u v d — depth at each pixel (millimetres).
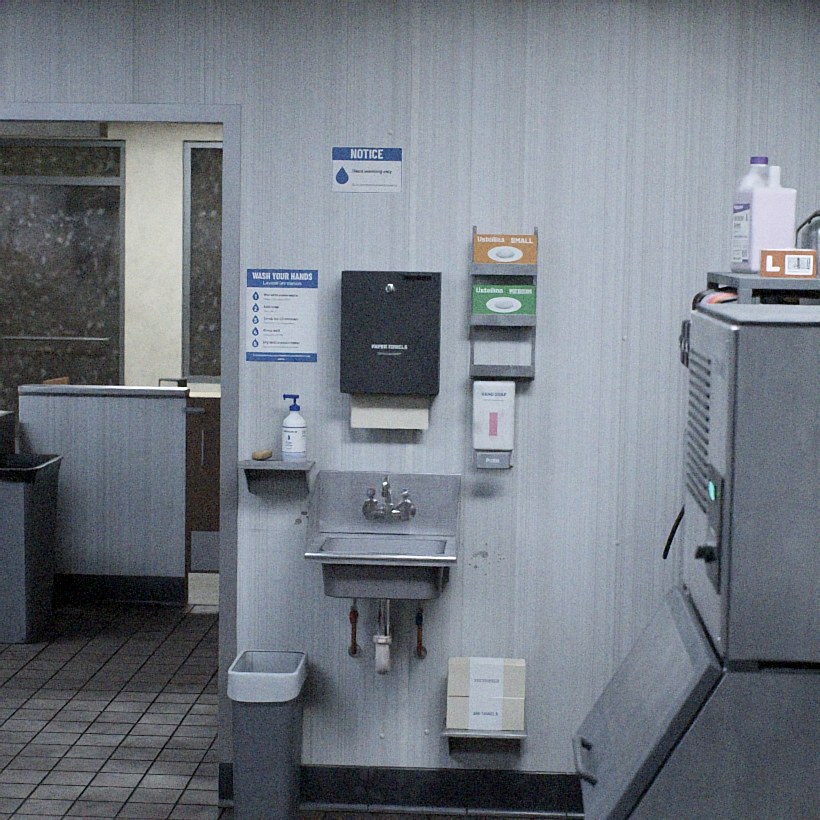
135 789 6044
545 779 5804
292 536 5794
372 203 5692
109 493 8973
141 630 8437
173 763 6335
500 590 5773
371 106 5667
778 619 3161
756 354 3125
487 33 5629
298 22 5657
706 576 3436
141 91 5702
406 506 5664
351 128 5676
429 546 5661
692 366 3794
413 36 5640
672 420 5698
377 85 5661
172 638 8281
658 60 5607
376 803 5840
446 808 5827
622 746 3425
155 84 5698
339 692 5829
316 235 5710
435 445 5745
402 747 5830
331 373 5744
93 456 8962
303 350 5741
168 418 8926
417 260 5699
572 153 5646
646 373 5690
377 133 5673
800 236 5629
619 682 3814
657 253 5657
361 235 5702
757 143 5612
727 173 5625
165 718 6918
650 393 5695
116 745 6542
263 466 5629
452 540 5659
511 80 5637
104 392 8912
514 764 5817
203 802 5906
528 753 5812
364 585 5449
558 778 5801
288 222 5711
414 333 5594
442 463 5749
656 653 3637
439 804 5829
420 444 5747
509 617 5778
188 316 13364
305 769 5844
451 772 5818
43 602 8347
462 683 5656
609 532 5738
